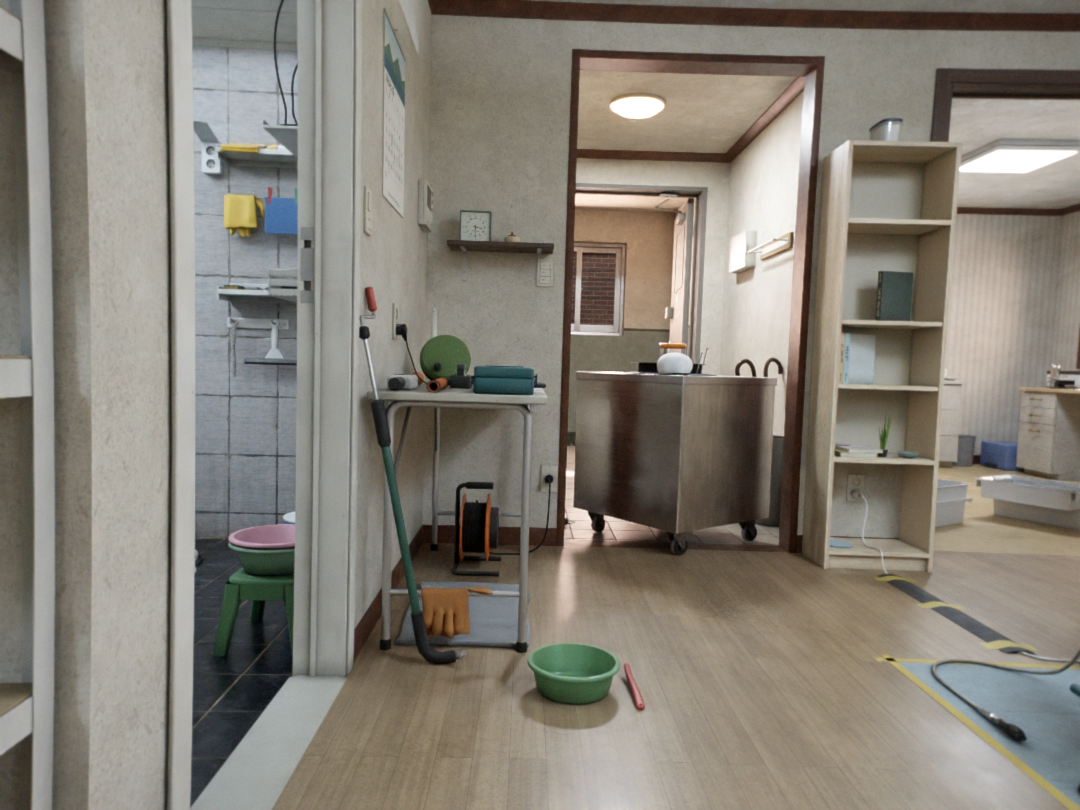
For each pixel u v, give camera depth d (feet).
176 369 3.076
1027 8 10.357
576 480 11.844
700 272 17.623
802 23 10.554
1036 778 5.135
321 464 6.165
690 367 10.500
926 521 10.306
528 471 6.824
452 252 10.704
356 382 6.269
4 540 2.581
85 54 2.492
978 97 10.941
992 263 22.668
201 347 10.728
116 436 2.715
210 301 10.689
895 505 11.052
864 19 10.514
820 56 10.600
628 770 4.997
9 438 2.559
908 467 10.812
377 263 7.195
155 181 2.947
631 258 24.092
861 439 10.921
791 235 13.138
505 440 10.889
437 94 10.563
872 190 10.697
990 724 5.879
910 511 10.727
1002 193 20.641
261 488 10.871
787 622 8.005
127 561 2.819
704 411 10.466
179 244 3.067
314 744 5.218
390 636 7.239
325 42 5.955
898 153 10.218
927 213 10.537
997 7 10.329
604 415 11.328
